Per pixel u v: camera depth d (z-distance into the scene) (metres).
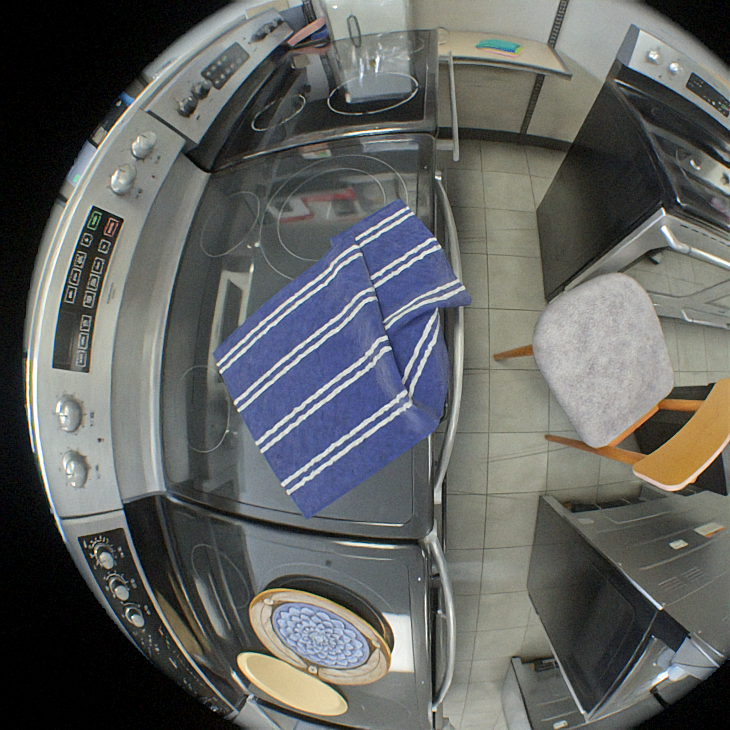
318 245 0.386
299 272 0.381
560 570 0.834
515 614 1.120
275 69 0.469
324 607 0.310
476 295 1.322
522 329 1.303
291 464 0.344
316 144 0.414
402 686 0.293
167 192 0.321
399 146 0.411
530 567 1.123
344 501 0.342
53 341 0.118
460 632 1.106
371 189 0.398
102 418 0.214
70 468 0.121
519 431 1.246
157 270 0.347
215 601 0.309
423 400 0.353
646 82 0.414
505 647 1.085
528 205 1.389
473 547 1.177
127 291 0.280
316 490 0.340
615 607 0.473
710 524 0.595
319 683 0.286
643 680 0.261
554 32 0.595
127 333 0.291
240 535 0.332
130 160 0.187
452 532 1.188
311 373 0.359
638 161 0.506
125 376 0.288
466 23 0.635
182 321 0.373
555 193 1.079
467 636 1.102
